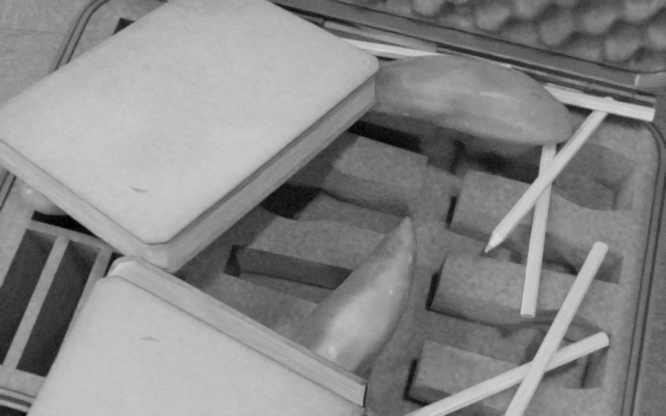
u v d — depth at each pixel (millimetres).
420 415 616
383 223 743
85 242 672
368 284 611
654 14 655
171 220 545
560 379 694
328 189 748
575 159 738
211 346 529
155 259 550
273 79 634
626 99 719
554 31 695
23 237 675
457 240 738
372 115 740
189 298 547
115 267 554
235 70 640
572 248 692
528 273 659
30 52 839
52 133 595
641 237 679
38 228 676
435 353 642
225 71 640
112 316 530
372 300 602
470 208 687
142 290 522
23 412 672
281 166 606
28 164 595
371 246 674
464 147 771
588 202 752
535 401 630
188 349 532
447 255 671
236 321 552
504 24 706
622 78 712
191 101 618
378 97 686
